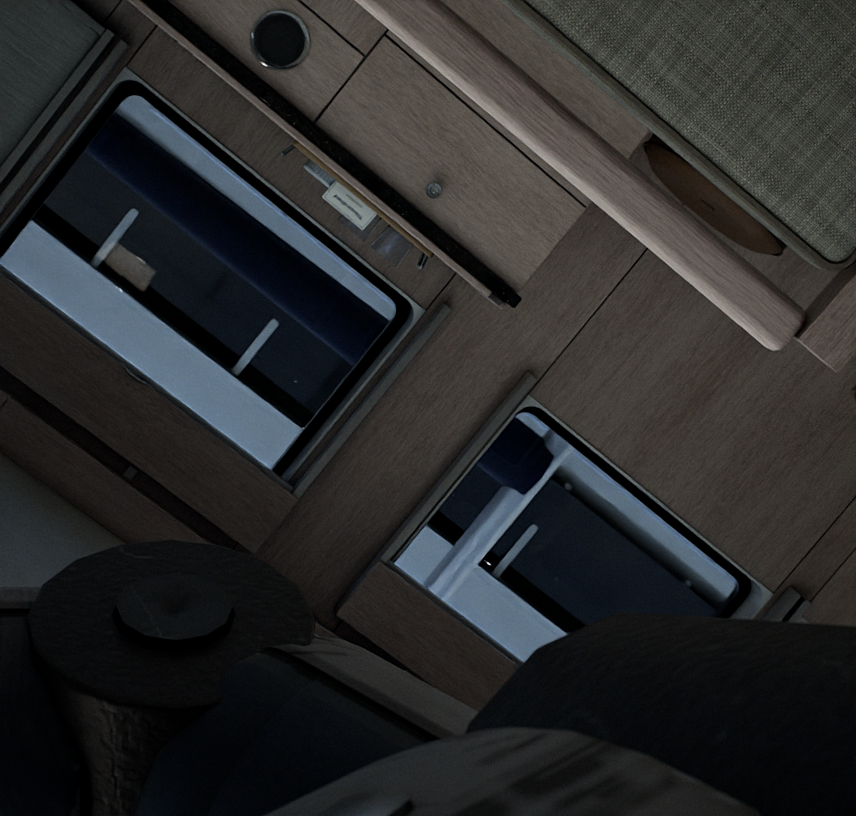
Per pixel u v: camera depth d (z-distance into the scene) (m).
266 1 2.964
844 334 0.800
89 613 0.059
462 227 3.104
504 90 0.780
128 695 0.055
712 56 0.773
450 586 7.617
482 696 3.795
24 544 3.065
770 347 0.810
